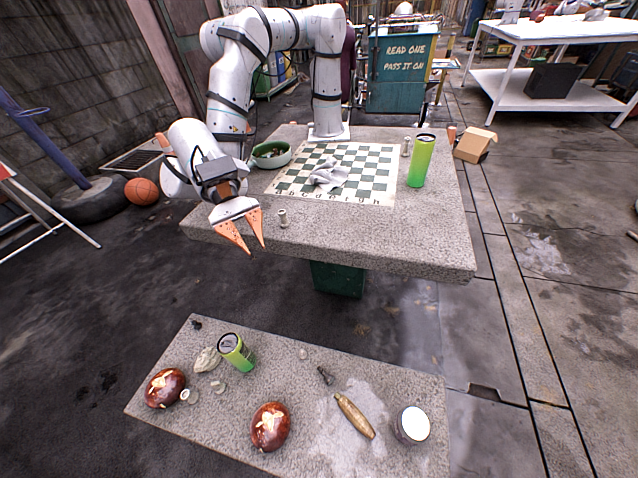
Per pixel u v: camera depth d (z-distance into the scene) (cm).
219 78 57.9
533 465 79.5
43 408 101.8
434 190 74.0
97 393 104.6
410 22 202.3
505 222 162.4
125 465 86.8
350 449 54.0
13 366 115.6
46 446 92.3
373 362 66.7
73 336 124.8
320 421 58.0
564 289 124.1
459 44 712.7
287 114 358.1
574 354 102.3
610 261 134.3
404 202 70.8
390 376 63.9
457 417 90.0
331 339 114.3
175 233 178.7
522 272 133.3
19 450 92.0
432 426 55.9
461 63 524.9
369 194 74.9
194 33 308.8
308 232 64.4
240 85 59.9
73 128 211.6
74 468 87.1
